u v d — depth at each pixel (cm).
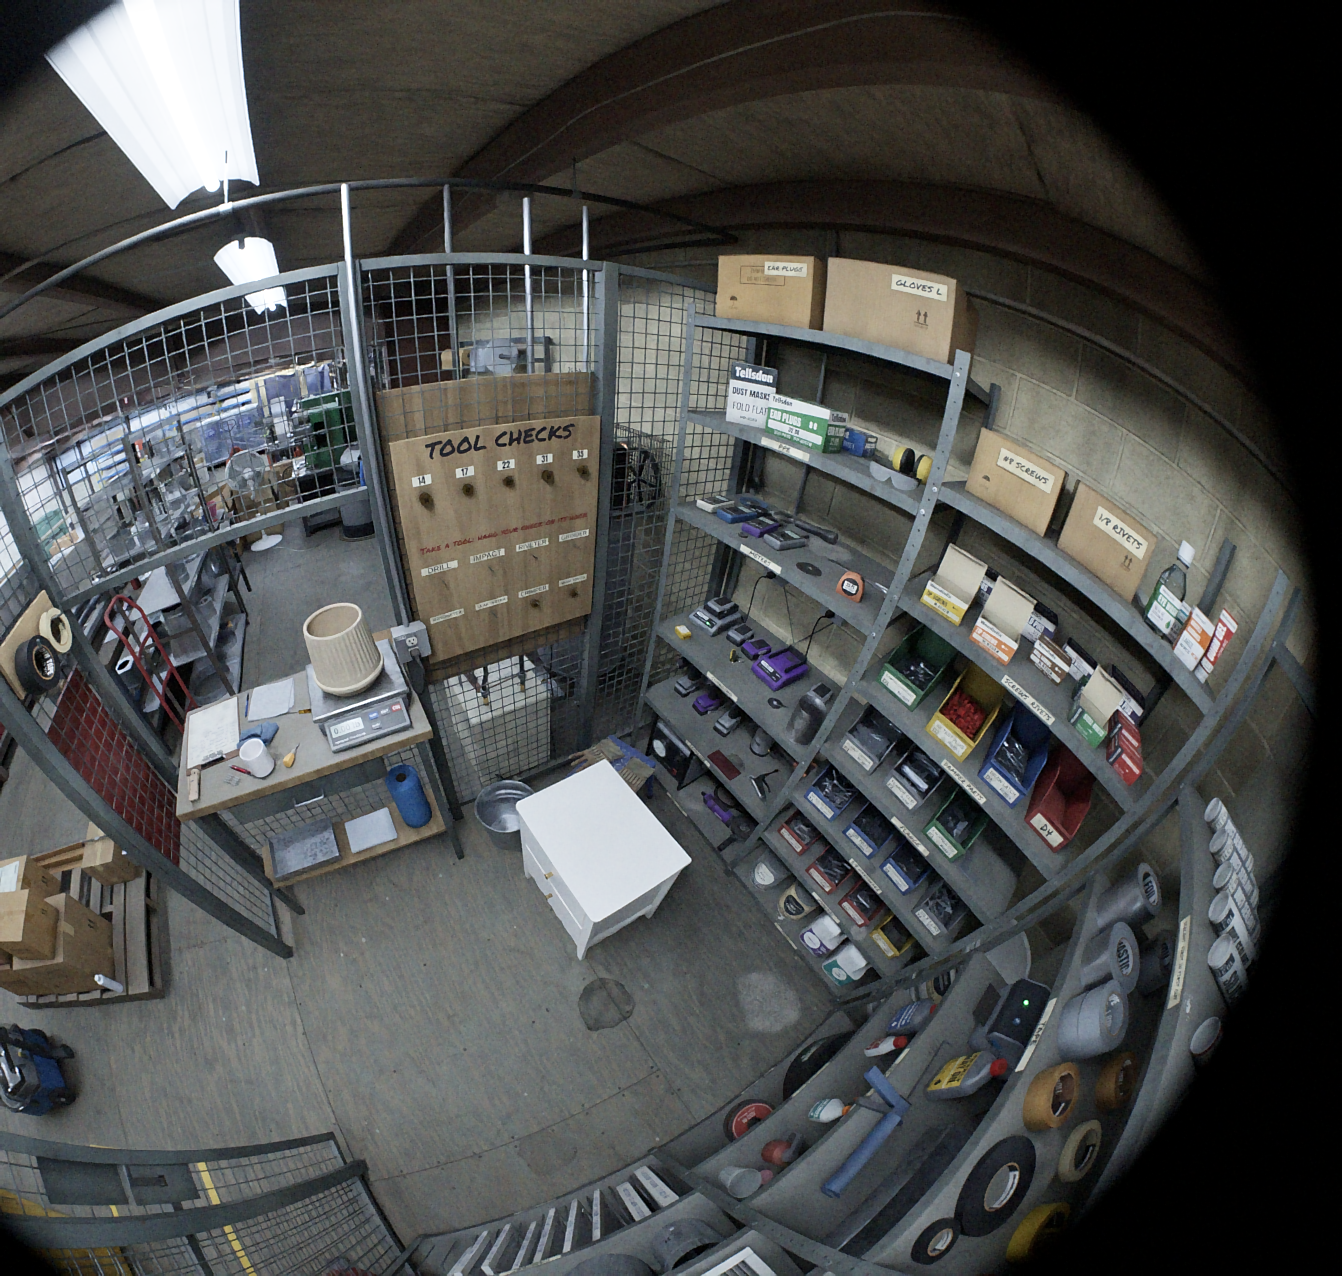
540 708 204.5
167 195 42.2
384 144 73.2
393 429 103.1
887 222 57.6
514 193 100.1
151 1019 108.1
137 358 249.0
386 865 189.2
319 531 491.7
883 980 100.0
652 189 106.8
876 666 104.7
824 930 130.7
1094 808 56.1
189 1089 88.5
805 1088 73.6
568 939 163.5
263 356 321.3
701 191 102.8
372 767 133.1
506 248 222.6
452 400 105.3
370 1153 87.5
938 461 62.6
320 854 159.8
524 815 144.2
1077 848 60.5
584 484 132.2
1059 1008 20.6
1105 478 41.2
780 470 147.4
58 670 63.4
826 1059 91.2
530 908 174.8
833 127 35.9
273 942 139.3
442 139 75.8
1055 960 55.3
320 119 50.5
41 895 115.3
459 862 191.9
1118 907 22.9
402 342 379.8
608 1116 104.3
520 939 163.9
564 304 219.0
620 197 120.5
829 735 119.6
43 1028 74.3
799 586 110.7
